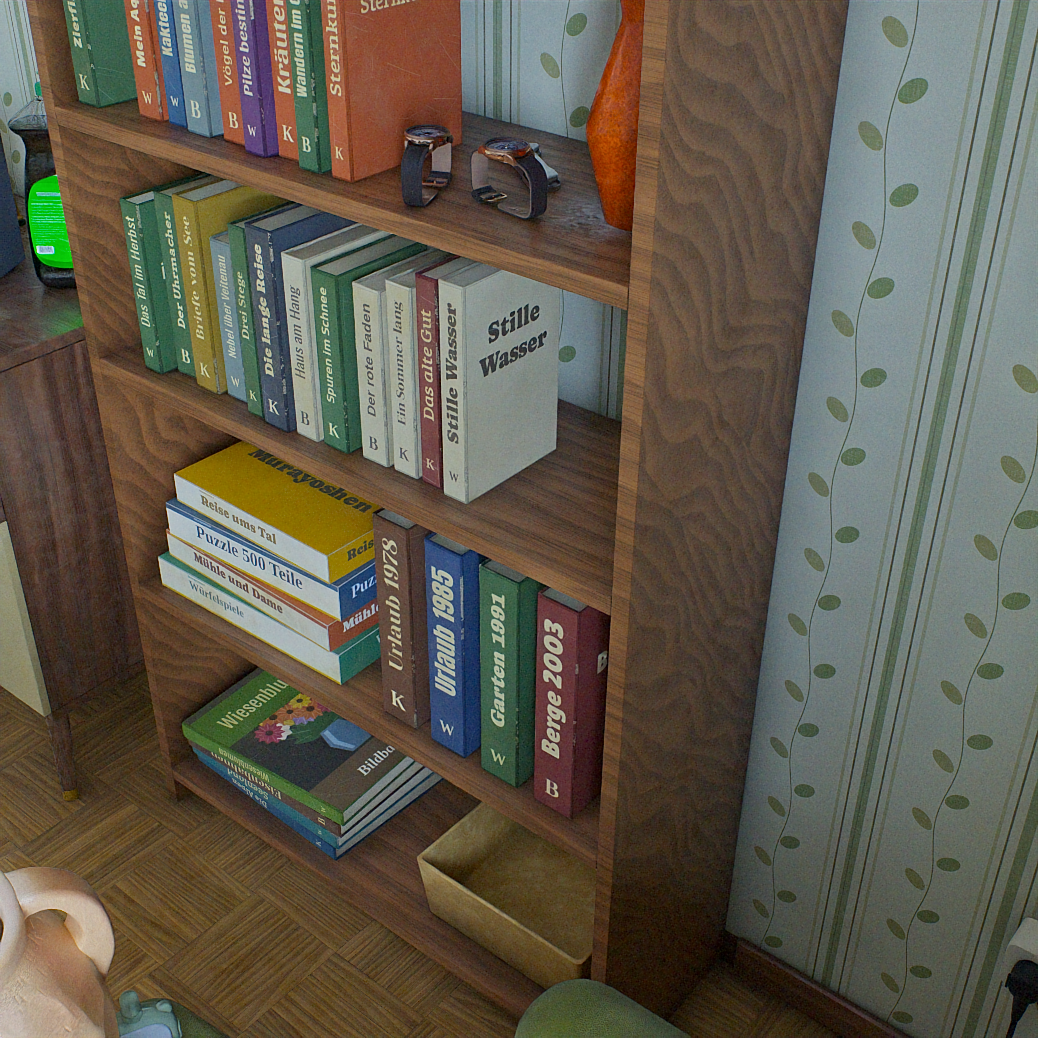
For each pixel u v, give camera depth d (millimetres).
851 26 1146
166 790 2043
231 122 1345
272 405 1471
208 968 1770
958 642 1342
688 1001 1734
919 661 1382
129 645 1929
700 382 1168
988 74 1091
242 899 1868
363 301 1327
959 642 1341
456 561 1385
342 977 1761
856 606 1404
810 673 1484
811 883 1624
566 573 1258
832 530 1383
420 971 1770
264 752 1861
